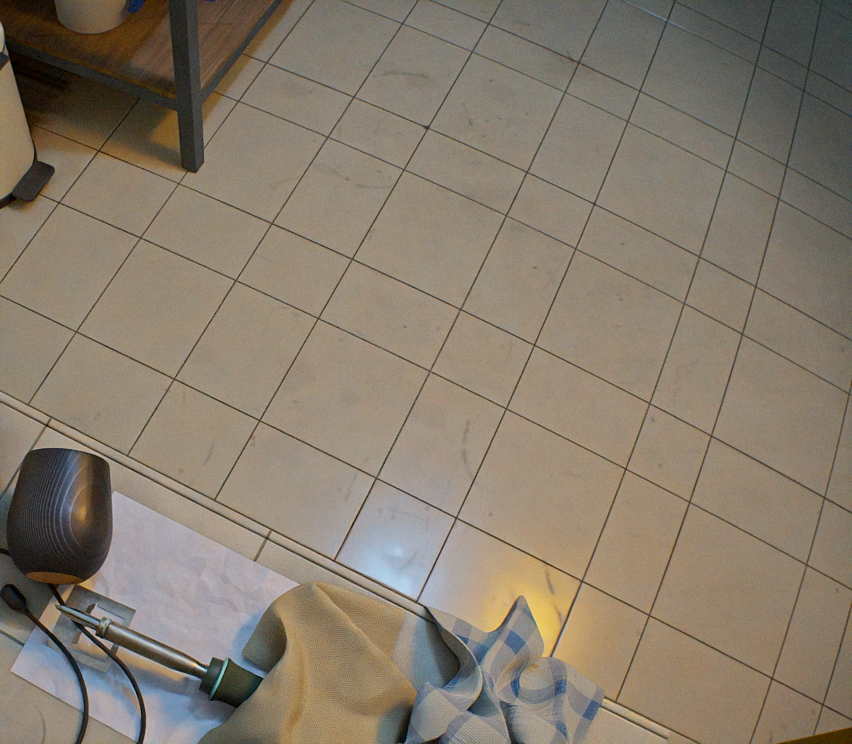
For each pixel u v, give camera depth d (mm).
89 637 716
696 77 2115
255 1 1861
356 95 2056
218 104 2041
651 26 2171
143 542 772
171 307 1861
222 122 2023
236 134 2012
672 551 1702
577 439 1776
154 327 1846
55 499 699
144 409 1787
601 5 2190
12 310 1858
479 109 2050
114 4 1775
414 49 2111
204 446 1763
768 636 1645
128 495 786
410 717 727
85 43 1817
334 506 1726
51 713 725
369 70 2084
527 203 1961
